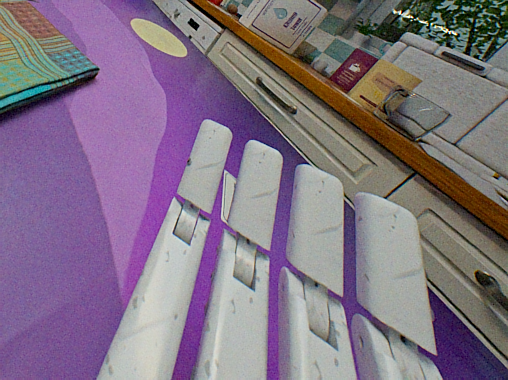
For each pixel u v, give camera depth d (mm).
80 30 288
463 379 153
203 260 128
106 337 85
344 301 155
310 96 582
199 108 282
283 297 59
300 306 55
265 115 659
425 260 390
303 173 73
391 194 442
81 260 99
